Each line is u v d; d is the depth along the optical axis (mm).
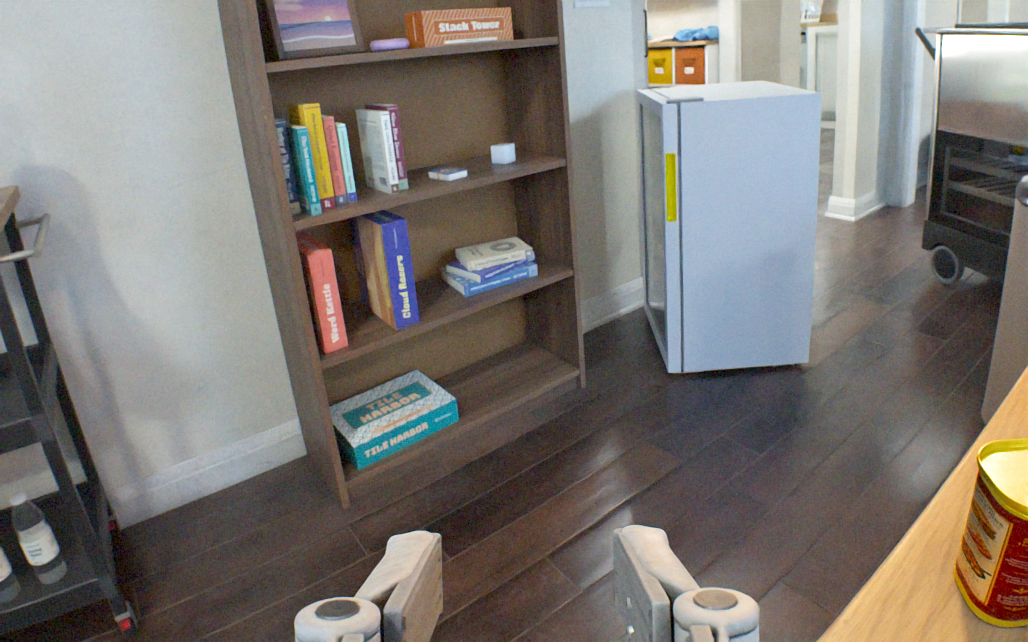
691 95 1869
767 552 1241
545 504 1446
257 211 1471
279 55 1315
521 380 1859
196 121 1403
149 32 1310
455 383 1871
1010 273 1428
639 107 2152
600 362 2059
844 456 1500
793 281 1846
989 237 2141
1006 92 1993
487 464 1604
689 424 1698
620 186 2297
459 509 1450
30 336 1251
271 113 1224
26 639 1060
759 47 4496
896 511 1299
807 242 1813
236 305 1527
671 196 1795
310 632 102
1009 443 304
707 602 108
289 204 1276
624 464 1561
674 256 1830
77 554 1146
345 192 1406
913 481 1380
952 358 1866
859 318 2192
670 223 1803
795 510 1347
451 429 1648
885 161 3407
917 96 3251
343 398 1725
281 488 1554
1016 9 4667
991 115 2070
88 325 1324
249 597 1213
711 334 1896
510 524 1391
